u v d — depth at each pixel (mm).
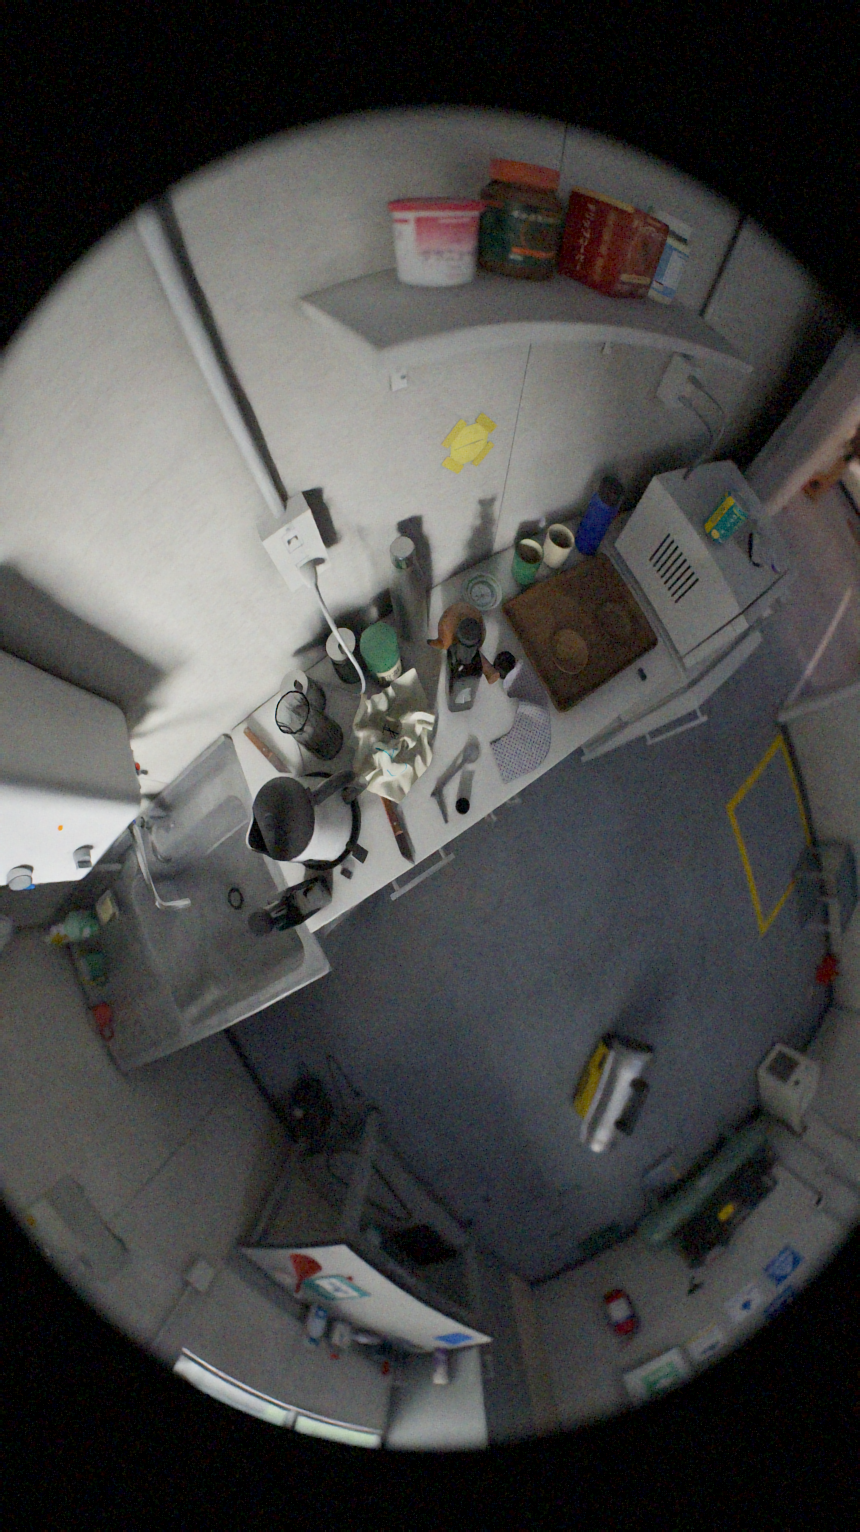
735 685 1681
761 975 1498
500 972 1538
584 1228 1317
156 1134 695
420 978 1535
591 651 793
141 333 90
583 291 164
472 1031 1508
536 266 144
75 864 337
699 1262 561
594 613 803
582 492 746
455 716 782
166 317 95
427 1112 1458
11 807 183
